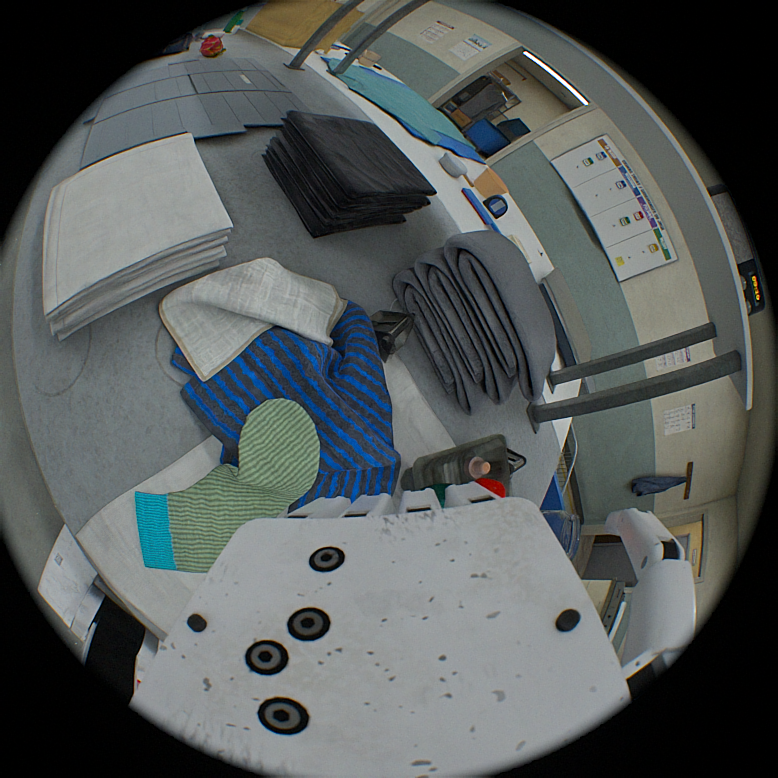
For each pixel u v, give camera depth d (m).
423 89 1.726
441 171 0.630
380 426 0.297
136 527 0.158
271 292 0.252
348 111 0.472
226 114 0.259
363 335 0.291
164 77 0.157
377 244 0.396
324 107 0.425
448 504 0.115
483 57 1.086
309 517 0.086
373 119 0.524
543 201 1.826
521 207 1.999
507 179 1.922
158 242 0.166
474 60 1.168
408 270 0.378
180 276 0.224
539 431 0.578
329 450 0.245
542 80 2.277
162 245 0.169
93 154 0.117
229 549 0.058
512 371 0.329
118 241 0.142
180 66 0.174
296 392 0.240
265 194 0.300
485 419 0.454
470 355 0.354
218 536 0.199
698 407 1.397
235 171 0.277
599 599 1.397
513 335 0.307
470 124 4.092
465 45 1.040
